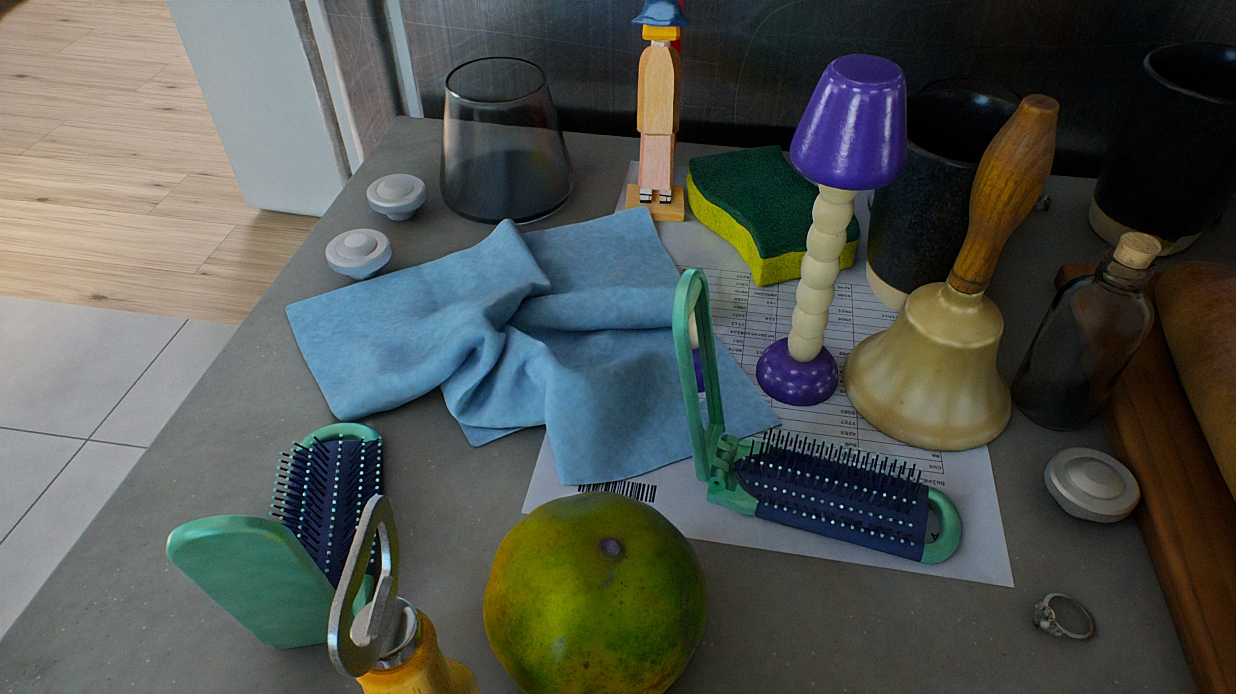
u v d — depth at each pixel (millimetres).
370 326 446
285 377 422
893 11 523
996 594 337
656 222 520
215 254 1943
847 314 459
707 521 361
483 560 347
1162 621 329
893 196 412
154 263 1917
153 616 328
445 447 390
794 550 350
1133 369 407
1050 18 511
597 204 535
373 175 558
